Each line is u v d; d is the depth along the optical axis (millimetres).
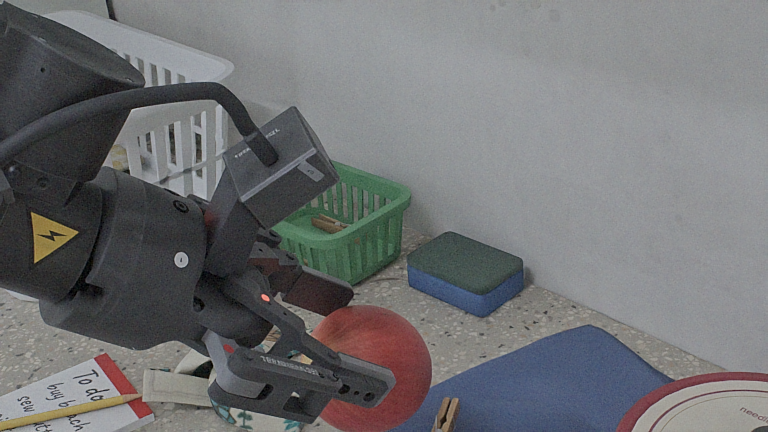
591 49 772
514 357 808
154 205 433
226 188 452
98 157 406
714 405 648
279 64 1106
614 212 819
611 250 838
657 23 719
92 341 896
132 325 430
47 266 410
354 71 1009
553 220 876
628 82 758
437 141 953
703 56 701
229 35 1161
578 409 758
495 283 873
